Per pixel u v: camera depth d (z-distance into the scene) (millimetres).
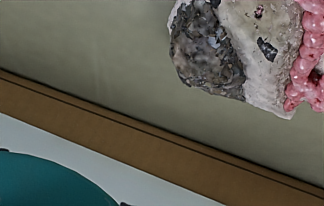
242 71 163
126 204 218
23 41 229
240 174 228
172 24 169
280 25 149
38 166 73
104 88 233
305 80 164
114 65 219
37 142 229
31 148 228
